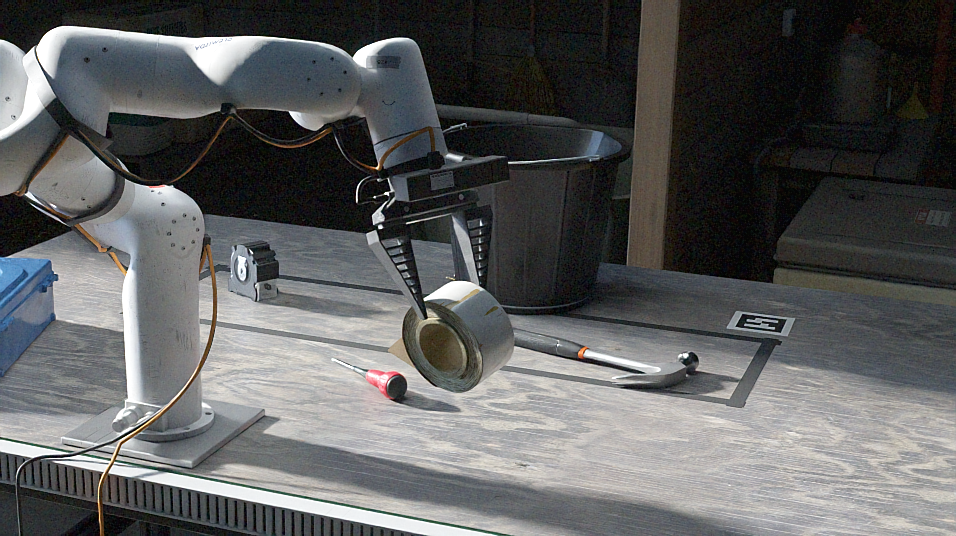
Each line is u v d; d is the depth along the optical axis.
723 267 4.299
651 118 3.327
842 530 1.635
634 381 2.080
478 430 1.890
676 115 3.343
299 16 7.534
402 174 1.456
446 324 1.510
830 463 1.816
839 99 4.413
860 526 1.646
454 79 7.311
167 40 1.478
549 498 1.698
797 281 3.474
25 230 5.881
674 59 3.272
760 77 4.488
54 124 1.415
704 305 2.437
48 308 2.233
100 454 1.781
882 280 3.409
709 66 3.750
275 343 2.195
